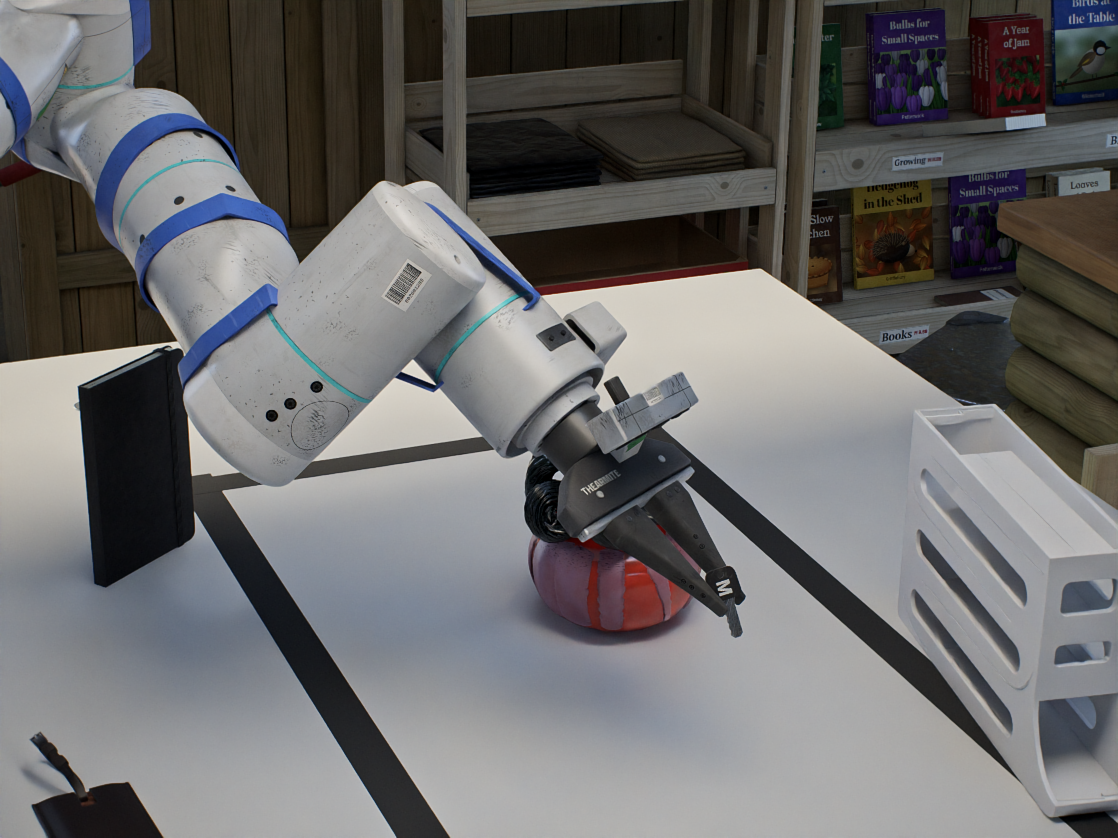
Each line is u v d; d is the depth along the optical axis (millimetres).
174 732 1639
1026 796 1573
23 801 1550
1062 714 1670
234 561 1900
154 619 1802
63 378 2282
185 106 1665
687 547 1542
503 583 1870
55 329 4381
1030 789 1573
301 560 1904
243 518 1980
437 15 4468
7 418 2183
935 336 3901
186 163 1599
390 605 1830
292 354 1468
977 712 1663
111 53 1688
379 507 2005
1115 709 1578
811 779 1591
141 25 1707
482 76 4555
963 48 4616
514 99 4310
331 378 1473
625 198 4042
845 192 4978
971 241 4753
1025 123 4311
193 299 1527
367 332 1463
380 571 1887
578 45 4613
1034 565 1540
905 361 3787
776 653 1763
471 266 1478
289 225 4513
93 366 2314
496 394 1527
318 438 1499
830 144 4407
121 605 1823
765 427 2187
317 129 4459
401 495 2029
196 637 1775
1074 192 4805
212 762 1602
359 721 1658
